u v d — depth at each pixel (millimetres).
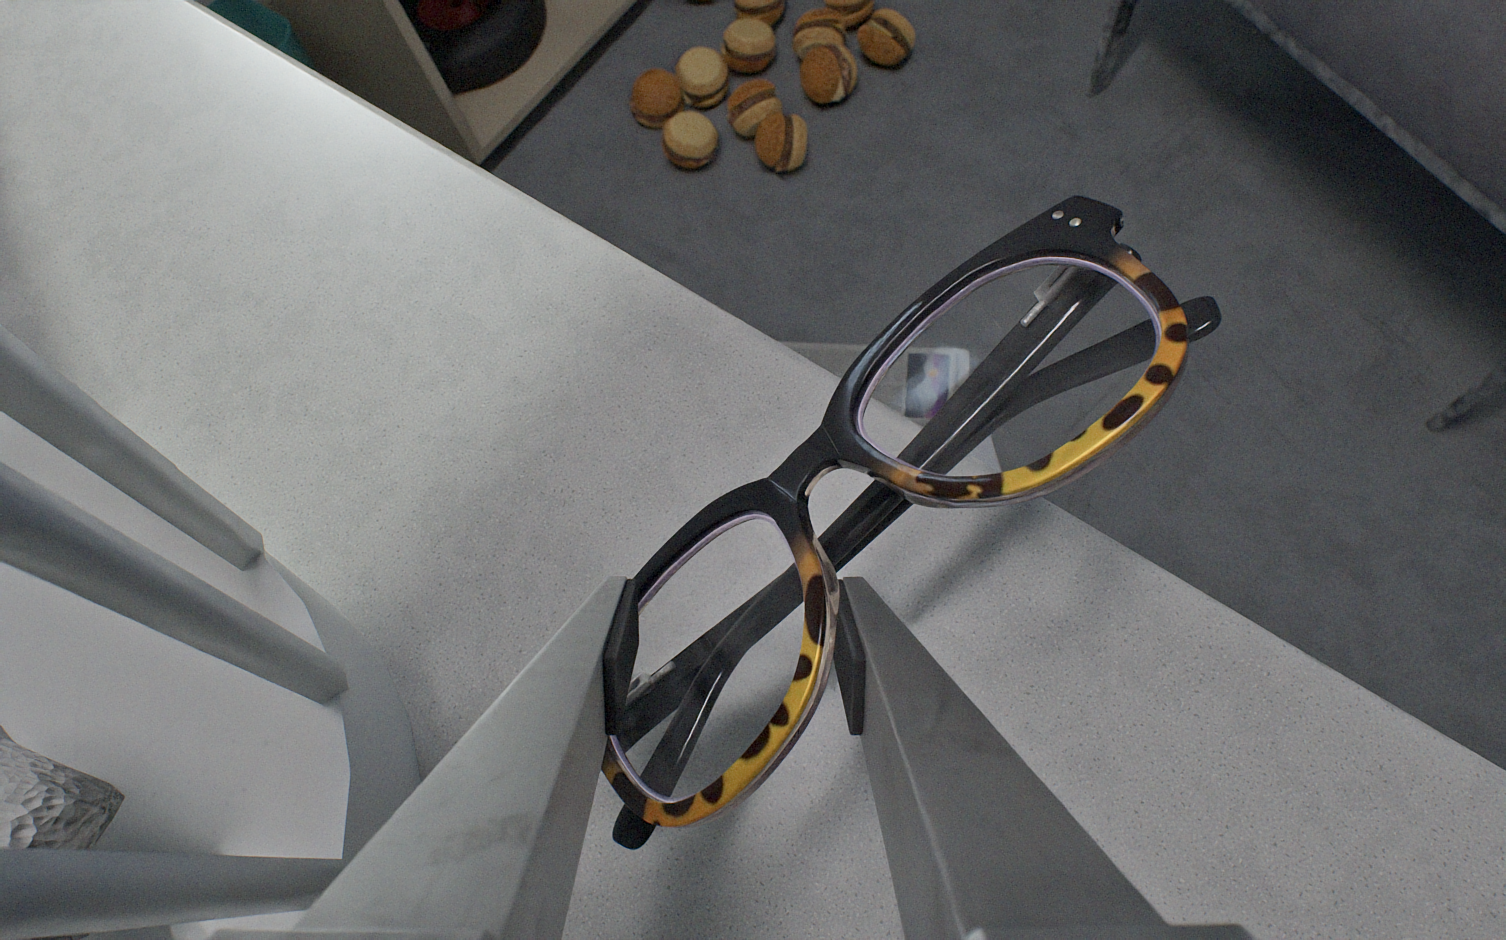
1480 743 989
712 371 252
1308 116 1323
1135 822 197
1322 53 982
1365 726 199
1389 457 1120
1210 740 202
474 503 246
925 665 132
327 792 171
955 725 115
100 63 332
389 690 220
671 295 263
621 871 206
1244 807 196
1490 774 192
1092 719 206
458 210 285
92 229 301
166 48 331
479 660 229
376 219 287
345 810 169
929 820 95
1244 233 1263
